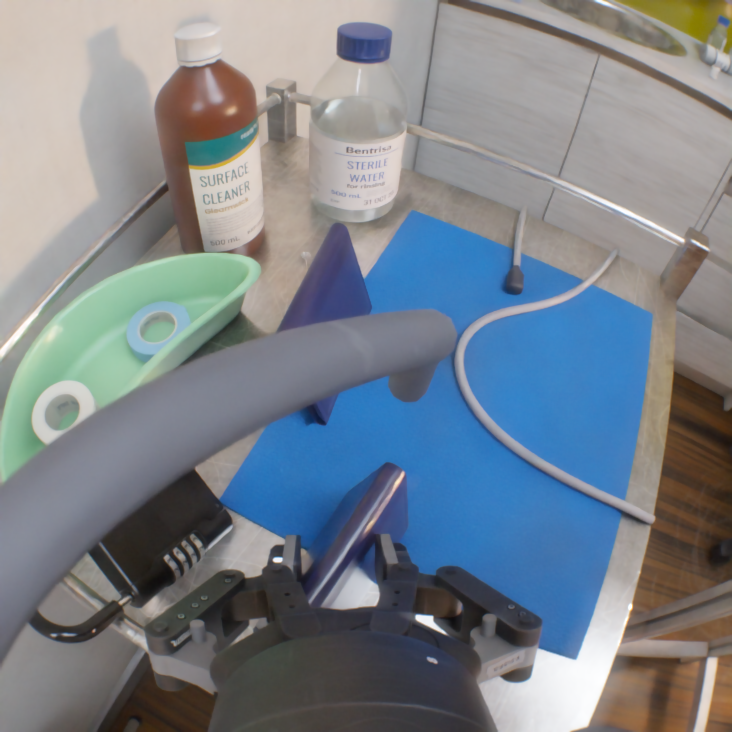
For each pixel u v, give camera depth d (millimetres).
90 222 405
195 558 265
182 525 271
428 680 96
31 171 317
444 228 474
